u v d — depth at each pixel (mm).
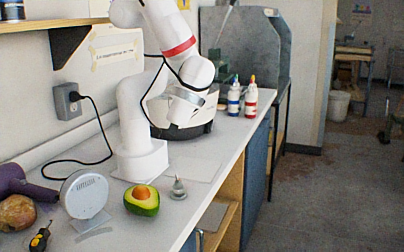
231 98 1281
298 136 2894
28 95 839
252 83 1245
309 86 2698
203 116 1029
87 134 1086
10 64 768
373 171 2539
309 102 2746
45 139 919
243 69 1940
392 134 3343
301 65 2665
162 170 851
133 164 780
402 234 1743
